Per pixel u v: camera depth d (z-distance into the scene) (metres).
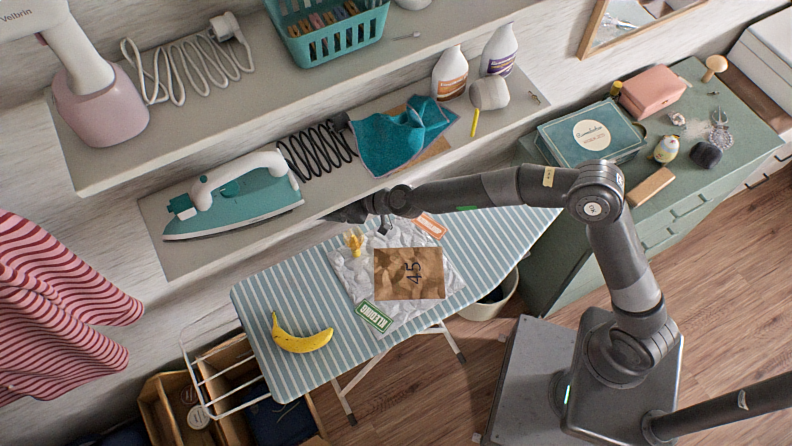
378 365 2.229
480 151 1.747
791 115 1.932
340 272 1.492
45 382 1.215
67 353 1.141
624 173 1.713
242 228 1.098
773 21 1.939
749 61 1.986
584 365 1.417
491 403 2.100
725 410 1.032
